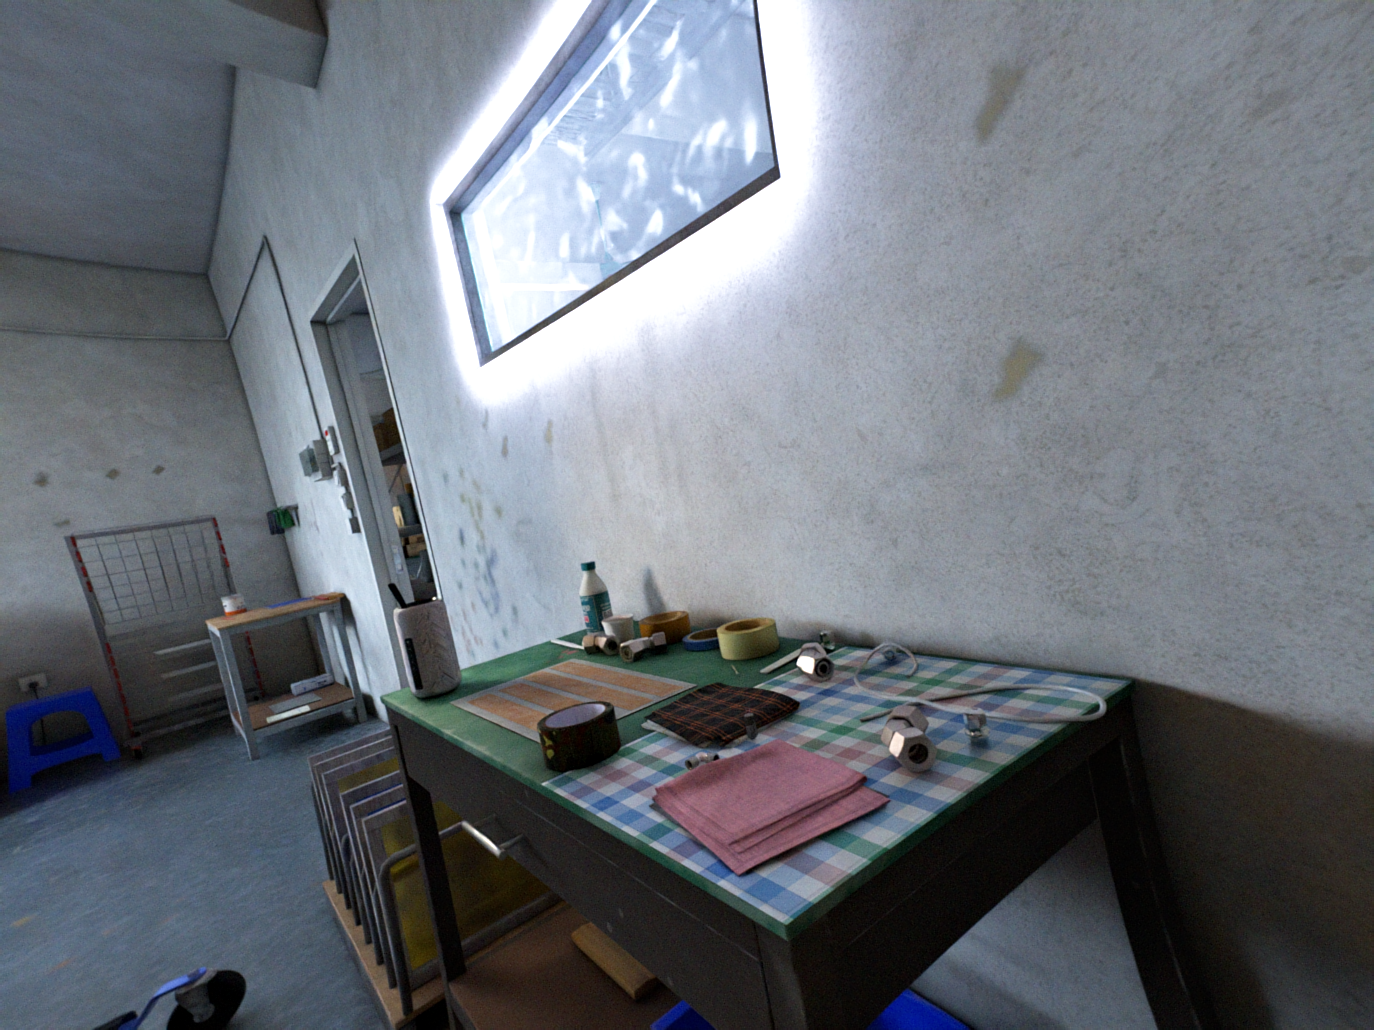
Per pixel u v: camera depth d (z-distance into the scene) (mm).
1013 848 796
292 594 5759
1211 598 808
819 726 884
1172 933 886
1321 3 707
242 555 5579
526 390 1976
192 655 5142
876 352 1063
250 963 2163
